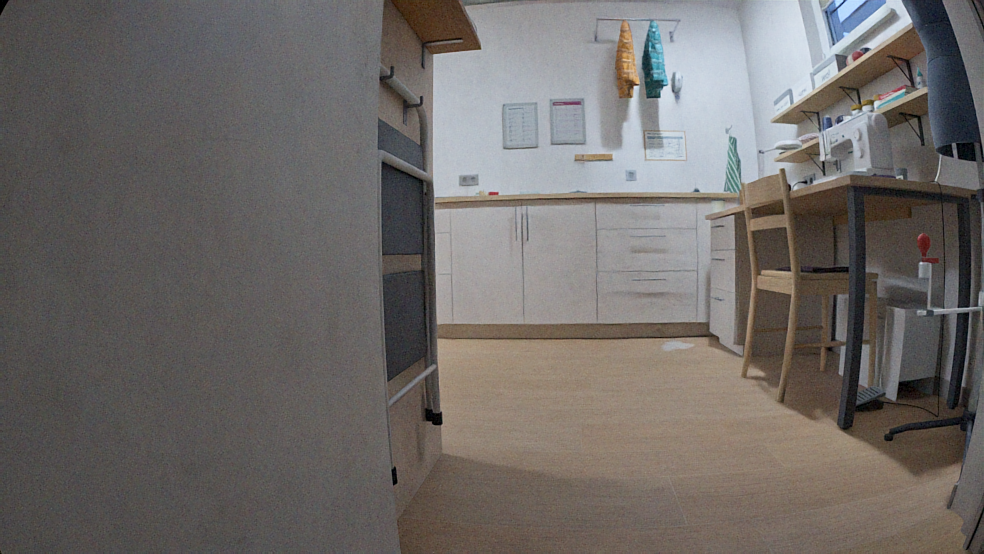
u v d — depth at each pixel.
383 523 0.453
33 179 0.113
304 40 0.313
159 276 0.192
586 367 2.217
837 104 1.984
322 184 0.358
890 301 1.610
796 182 2.608
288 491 0.292
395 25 0.901
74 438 0.130
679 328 2.915
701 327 2.894
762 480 0.960
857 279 1.130
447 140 3.561
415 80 1.048
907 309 1.276
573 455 1.217
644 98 3.337
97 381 0.149
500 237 2.966
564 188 3.464
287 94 0.299
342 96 0.384
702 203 2.781
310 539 0.311
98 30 0.131
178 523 0.184
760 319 2.223
